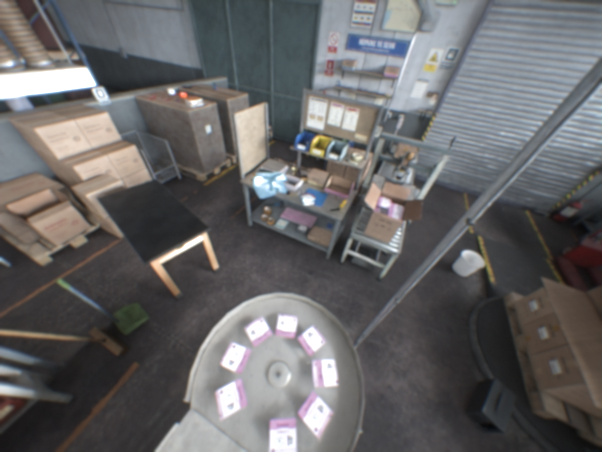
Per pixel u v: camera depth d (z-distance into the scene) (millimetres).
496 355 2065
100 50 6564
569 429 1704
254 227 3157
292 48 4142
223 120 3990
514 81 3167
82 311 2113
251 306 1482
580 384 1532
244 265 2661
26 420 1544
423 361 2041
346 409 1124
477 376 1987
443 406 1804
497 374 1946
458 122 3750
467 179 4212
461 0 2948
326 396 1156
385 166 3637
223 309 2243
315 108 2272
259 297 1490
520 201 4044
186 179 3907
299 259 2799
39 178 2626
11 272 2344
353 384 1205
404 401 1806
